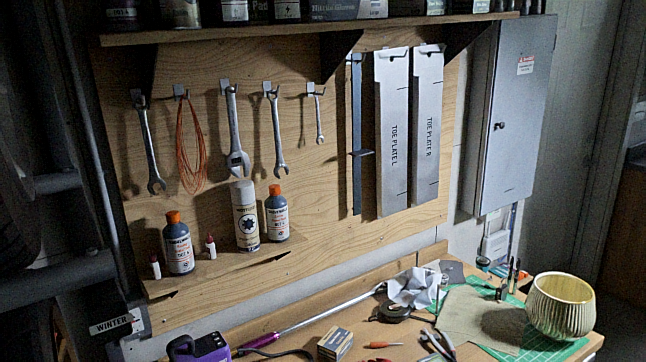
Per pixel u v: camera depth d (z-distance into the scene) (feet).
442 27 4.915
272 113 3.935
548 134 7.723
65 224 3.435
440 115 5.170
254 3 3.261
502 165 5.874
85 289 1.756
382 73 4.509
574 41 7.342
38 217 2.145
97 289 1.749
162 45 3.377
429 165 5.321
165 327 4.103
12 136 2.356
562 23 7.003
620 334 8.465
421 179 5.315
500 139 5.678
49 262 3.451
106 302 1.667
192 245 4.010
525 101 5.737
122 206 3.597
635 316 8.927
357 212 4.851
